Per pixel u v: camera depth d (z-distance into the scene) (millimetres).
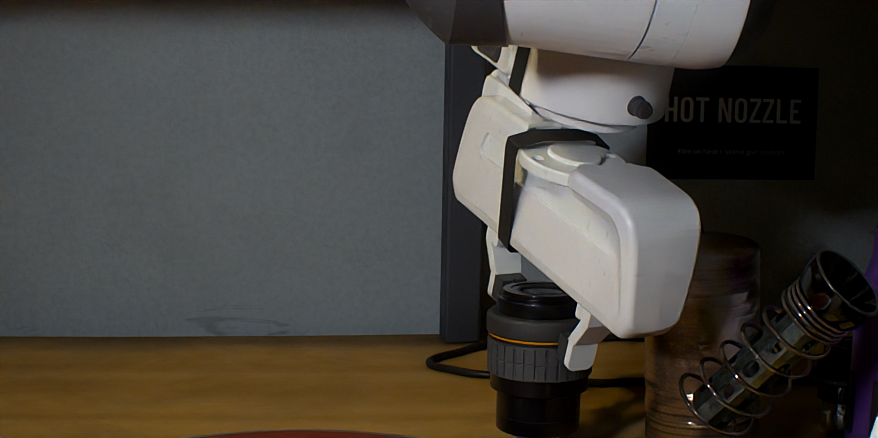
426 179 1147
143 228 1118
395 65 1130
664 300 710
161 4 1095
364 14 1121
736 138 1181
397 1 1123
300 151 1129
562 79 716
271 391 963
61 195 1104
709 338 773
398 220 1149
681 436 787
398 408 928
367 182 1140
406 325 1162
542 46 628
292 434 775
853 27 1185
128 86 1100
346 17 1119
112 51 1094
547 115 741
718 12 605
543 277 1174
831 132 1195
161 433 856
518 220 795
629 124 724
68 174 1103
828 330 651
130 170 1110
